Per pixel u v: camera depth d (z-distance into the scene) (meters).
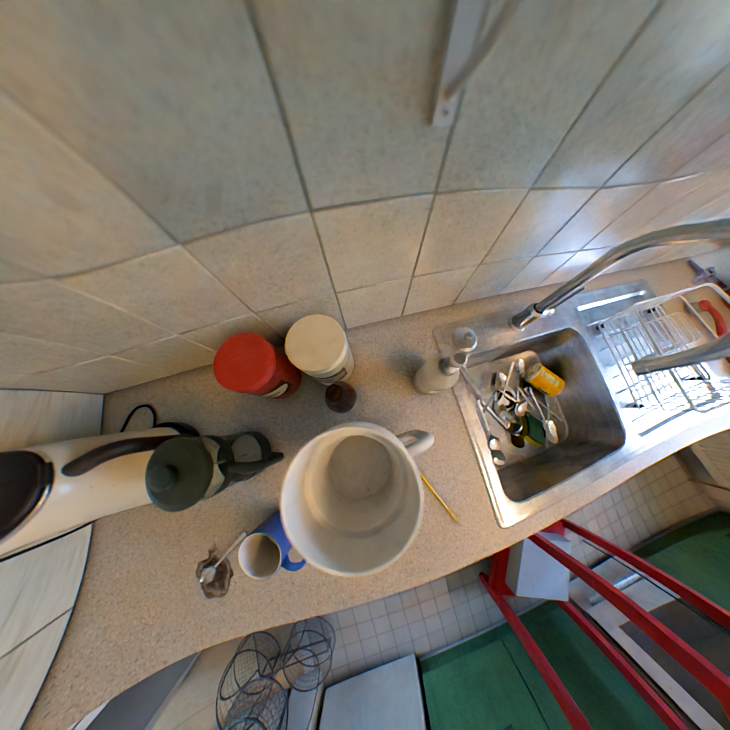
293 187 0.170
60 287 0.175
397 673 0.837
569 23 0.114
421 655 0.934
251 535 0.285
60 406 0.342
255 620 0.318
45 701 0.289
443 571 0.357
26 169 0.112
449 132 0.156
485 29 0.106
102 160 0.113
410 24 0.098
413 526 0.168
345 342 0.327
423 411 0.444
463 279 0.411
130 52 0.088
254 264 0.237
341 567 0.158
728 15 0.141
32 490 0.186
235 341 0.316
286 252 0.236
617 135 0.182
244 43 0.091
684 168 0.250
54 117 0.099
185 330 0.308
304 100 0.116
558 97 0.143
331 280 0.313
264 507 0.378
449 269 0.369
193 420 0.416
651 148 0.206
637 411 0.466
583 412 0.551
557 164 0.201
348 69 0.108
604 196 0.261
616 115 0.165
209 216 0.168
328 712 0.778
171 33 0.086
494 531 0.380
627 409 0.467
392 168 0.176
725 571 0.897
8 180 0.114
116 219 0.141
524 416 0.596
